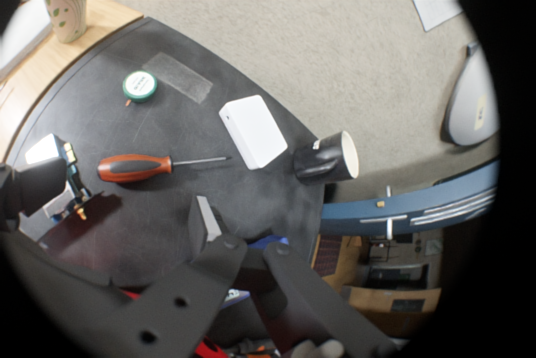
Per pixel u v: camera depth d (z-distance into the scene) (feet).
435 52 0.230
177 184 0.482
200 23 0.672
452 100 0.278
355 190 1.814
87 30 0.364
